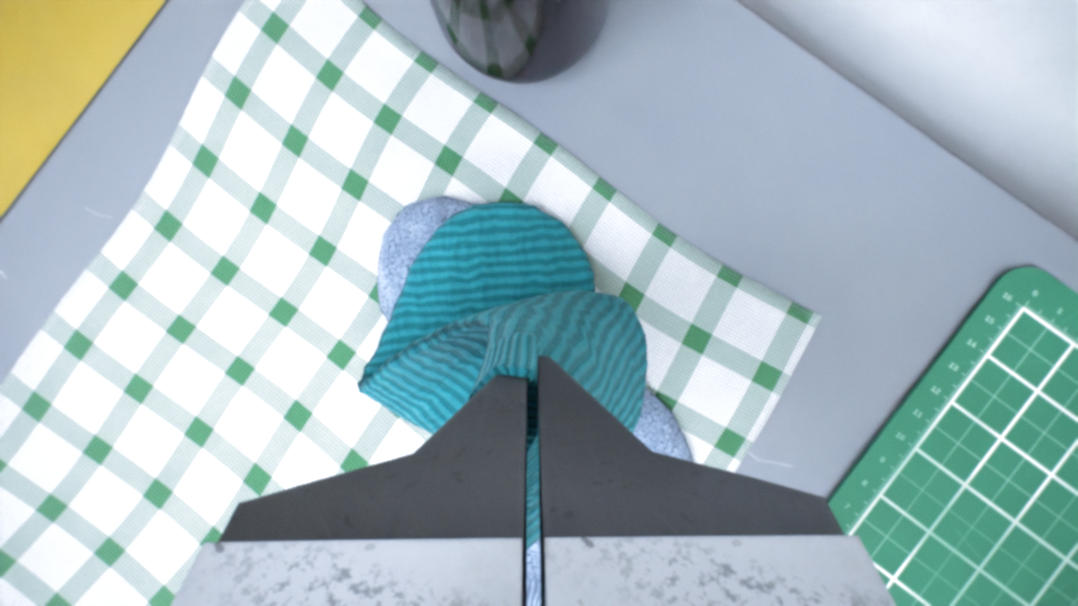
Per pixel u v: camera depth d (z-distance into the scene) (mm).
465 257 271
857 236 279
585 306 213
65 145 294
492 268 271
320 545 73
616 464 91
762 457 278
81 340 290
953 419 272
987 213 277
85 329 290
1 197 565
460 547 73
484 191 285
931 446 272
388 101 288
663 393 280
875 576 70
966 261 277
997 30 220
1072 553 269
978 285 277
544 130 286
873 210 279
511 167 285
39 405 290
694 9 285
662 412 273
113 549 288
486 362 136
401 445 284
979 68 240
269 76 290
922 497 272
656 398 275
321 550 73
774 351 278
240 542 74
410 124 287
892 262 278
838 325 279
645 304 281
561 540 74
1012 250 277
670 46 285
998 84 241
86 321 290
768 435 279
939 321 277
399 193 287
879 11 248
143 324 290
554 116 286
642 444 97
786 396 279
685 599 67
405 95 287
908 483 272
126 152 293
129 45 564
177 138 291
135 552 287
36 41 567
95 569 288
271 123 290
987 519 271
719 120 283
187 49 293
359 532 78
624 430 101
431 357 221
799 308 278
